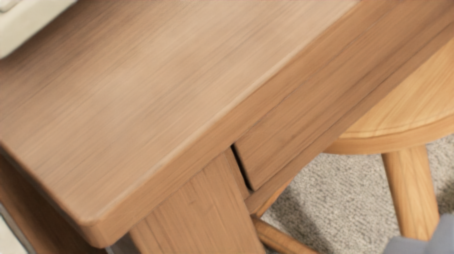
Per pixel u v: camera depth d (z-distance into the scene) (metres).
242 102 0.506
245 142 0.588
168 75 0.523
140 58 0.534
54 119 0.523
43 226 1.109
